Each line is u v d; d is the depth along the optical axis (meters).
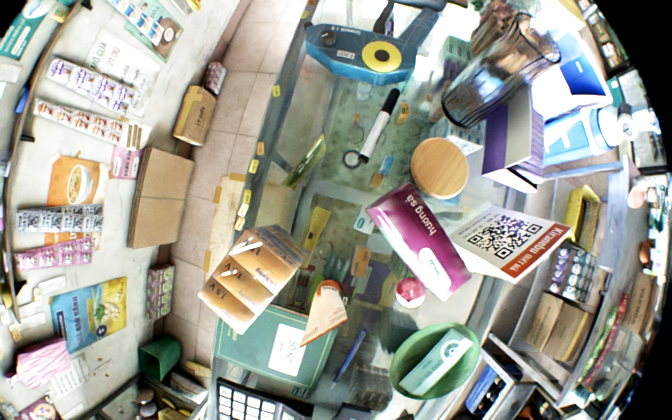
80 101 0.549
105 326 0.924
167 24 0.760
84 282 0.778
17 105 0.271
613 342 0.365
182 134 1.137
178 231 1.391
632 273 0.342
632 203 0.316
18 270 0.414
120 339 1.048
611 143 0.387
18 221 0.402
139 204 0.999
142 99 0.854
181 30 0.862
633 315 0.278
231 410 0.382
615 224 0.426
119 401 0.997
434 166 0.314
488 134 0.298
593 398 0.326
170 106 1.057
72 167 0.617
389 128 0.785
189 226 1.387
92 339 0.826
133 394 1.152
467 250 0.260
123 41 0.597
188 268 1.408
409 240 0.214
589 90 0.498
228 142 1.318
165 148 1.141
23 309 0.428
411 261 0.250
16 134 0.291
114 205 0.898
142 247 1.092
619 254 0.380
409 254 0.231
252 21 1.247
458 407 1.145
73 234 0.688
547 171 1.051
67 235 0.657
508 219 0.252
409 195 0.212
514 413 0.766
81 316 0.760
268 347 0.363
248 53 1.266
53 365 0.522
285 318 0.355
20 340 0.384
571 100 0.440
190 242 1.393
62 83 0.431
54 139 0.497
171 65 0.931
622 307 0.347
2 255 0.340
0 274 0.327
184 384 1.384
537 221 0.208
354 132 0.803
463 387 1.163
